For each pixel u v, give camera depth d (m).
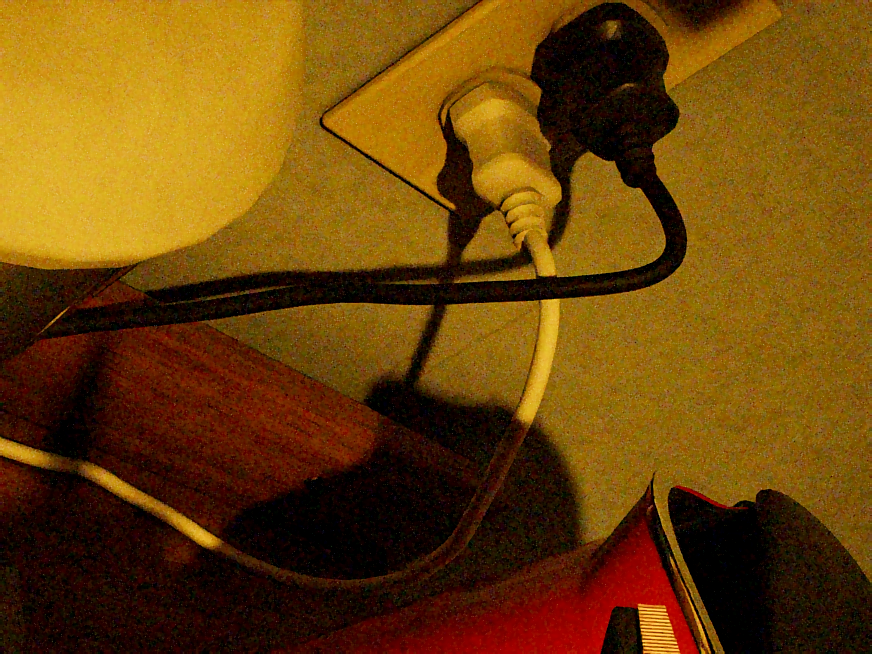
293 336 0.615
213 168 0.211
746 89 0.540
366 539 0.674
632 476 0.739
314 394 0.596
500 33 0.496
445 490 0.651
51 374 0.550
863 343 0.676
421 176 0.544
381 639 0.412
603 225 0.588
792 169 0.577
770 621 0.373
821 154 0.573
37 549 0.551
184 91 0.204
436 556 0.557
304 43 0.247
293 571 0.652
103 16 0.195
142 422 0.581
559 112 0.528
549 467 0.722
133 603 0.575
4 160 0.180
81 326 0.503
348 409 0.609
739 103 0.545
